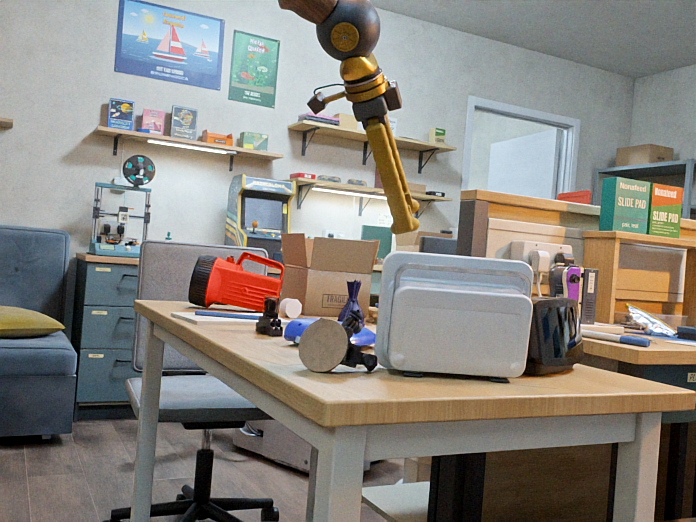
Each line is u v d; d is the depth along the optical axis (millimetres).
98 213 3530
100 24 3732
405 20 4617
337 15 958
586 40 4824
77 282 3594
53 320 3051
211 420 1867
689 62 5123
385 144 1047
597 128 5466
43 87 3612
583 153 5405
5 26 3523
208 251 2291
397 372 908
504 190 6058
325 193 4382
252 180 3792
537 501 1600
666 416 1155
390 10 4544
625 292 1697
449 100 4802
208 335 1135
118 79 3783
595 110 5450
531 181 5695
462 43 4838
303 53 4283
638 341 1127
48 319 3032
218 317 1367
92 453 2826
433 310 872
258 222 3856
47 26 3612
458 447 822
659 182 5354
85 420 3325
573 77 5331
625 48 4926
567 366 1050
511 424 859
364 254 1678
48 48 3617
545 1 4192
